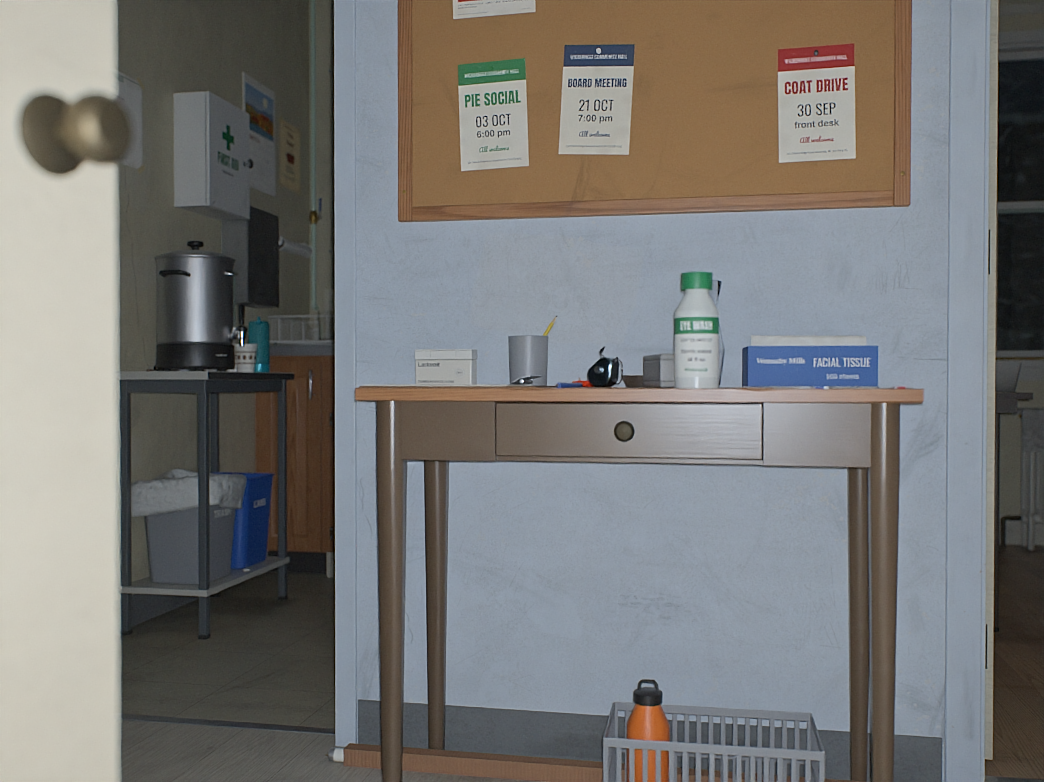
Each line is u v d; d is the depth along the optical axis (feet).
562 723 6.825
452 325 6.949
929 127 6.332
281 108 14.155
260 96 13.470
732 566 6.605
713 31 6.536
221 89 12.461
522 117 6.785
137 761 6.841
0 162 2.456
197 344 10.178
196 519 10.241
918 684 6.391
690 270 6.631
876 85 6.346
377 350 7.057
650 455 5.556
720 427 5.481
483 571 6.931
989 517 6.757
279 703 8.068
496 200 6.830
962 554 6.289
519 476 6.873
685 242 6.635
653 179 6.624
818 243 6.472
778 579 6.549
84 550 2.689
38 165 2.538
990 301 6.737
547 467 6.834
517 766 6.530
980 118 6.234
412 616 7.034
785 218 6.509
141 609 10.760
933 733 6.378
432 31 6.901
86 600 2.696
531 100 6.774
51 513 2.594
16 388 2.499
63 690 2.632
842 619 6.475
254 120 13.294
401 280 7.016
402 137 6.925
